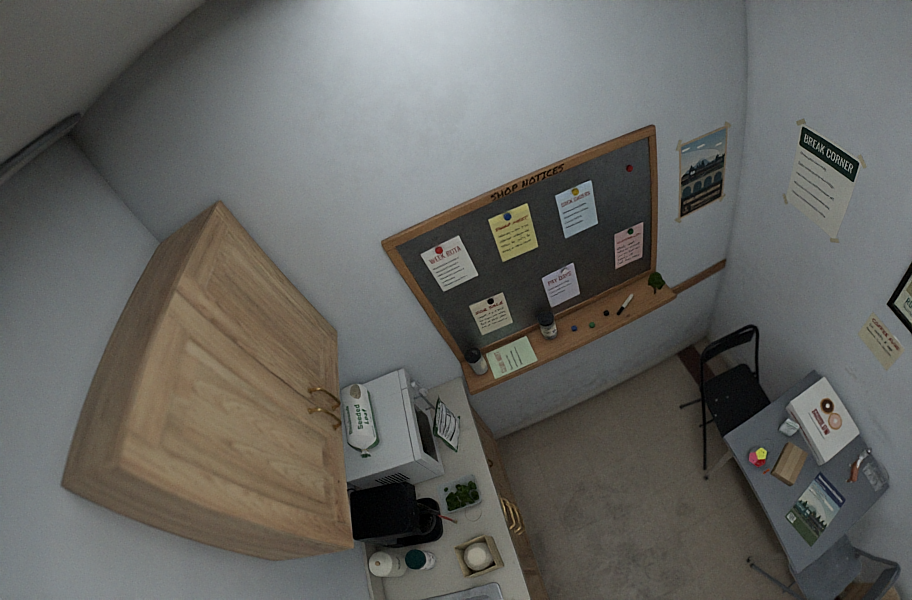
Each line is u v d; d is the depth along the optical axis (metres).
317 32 0.782
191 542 0.660
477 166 1.157
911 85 0.399
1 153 0.329
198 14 0.648
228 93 0.814
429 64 0.912
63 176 0.651
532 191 1.249
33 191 0.538
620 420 2.264
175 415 0.559
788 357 1.495
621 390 2.397
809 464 1.049
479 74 0.960
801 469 1.058
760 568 1.268
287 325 1.117
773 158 1.173
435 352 1.717
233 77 0.791
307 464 0.884
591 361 2.140
